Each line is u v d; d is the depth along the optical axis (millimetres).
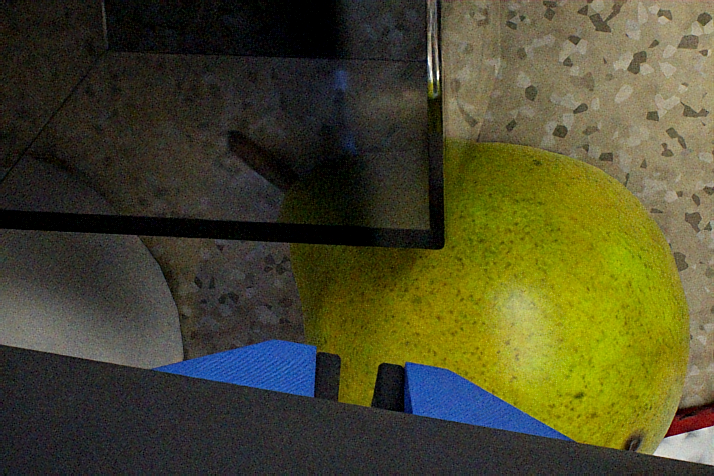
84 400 59
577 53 376
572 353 332
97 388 60
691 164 381
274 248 404
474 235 335
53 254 385
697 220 386
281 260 405
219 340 416
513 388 331
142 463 56
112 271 394
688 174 382
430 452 60
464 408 144
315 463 57
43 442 56
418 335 333
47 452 56
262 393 64
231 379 140
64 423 57
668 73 375
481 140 387
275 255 405
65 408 58
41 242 385
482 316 330
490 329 330
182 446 57
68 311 376
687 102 376
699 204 385
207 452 57
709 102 376
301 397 64
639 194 386
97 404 59
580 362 333
